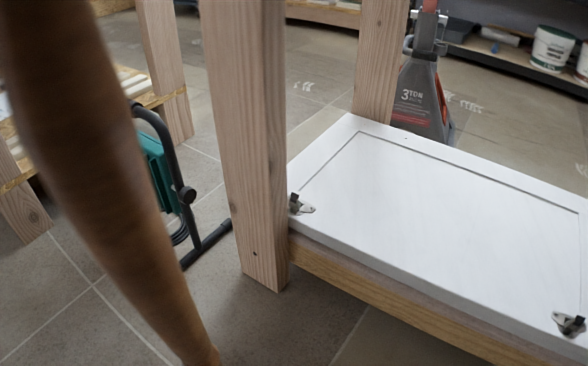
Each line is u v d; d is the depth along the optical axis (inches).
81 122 5.91
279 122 15.16
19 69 4.87
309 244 20.38
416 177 23.44
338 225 19.63
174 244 26.59
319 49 65.31
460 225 19.79
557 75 53.04
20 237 24.83
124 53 66.65
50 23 4.80
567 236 18.71
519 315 14.53
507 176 23.36
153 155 20.66
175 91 34.92
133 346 19.69
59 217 28.62
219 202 30.92
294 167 23.88
